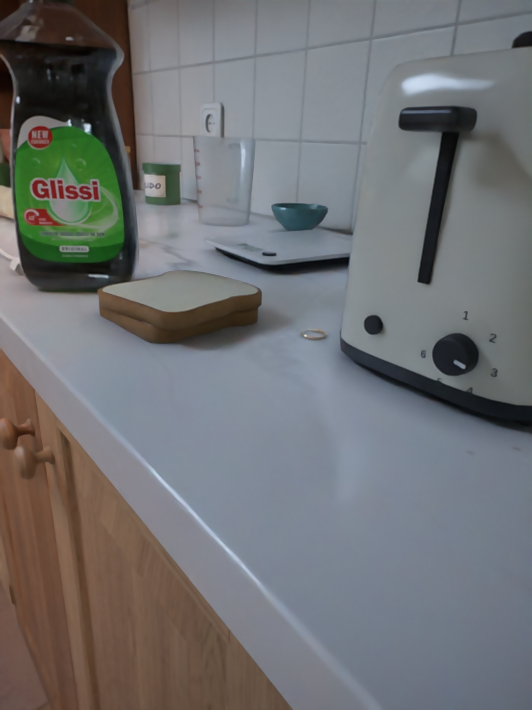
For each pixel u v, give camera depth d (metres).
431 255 0.288
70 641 0.630
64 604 0.618
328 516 0.213
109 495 0.405
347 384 0.333
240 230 0.904
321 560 0.191
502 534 0.208
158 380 0.327
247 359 0.365
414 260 0.299
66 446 0.472
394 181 0.300
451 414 0.301
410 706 0.143
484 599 0.178
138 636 0.401
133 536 0.374
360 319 0.341
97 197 0.473
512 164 0.250
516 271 0.259
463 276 0.278
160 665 0.372
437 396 0.323
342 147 0.895
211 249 0.733
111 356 0.359
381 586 0.181
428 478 0.241
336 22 0.852
